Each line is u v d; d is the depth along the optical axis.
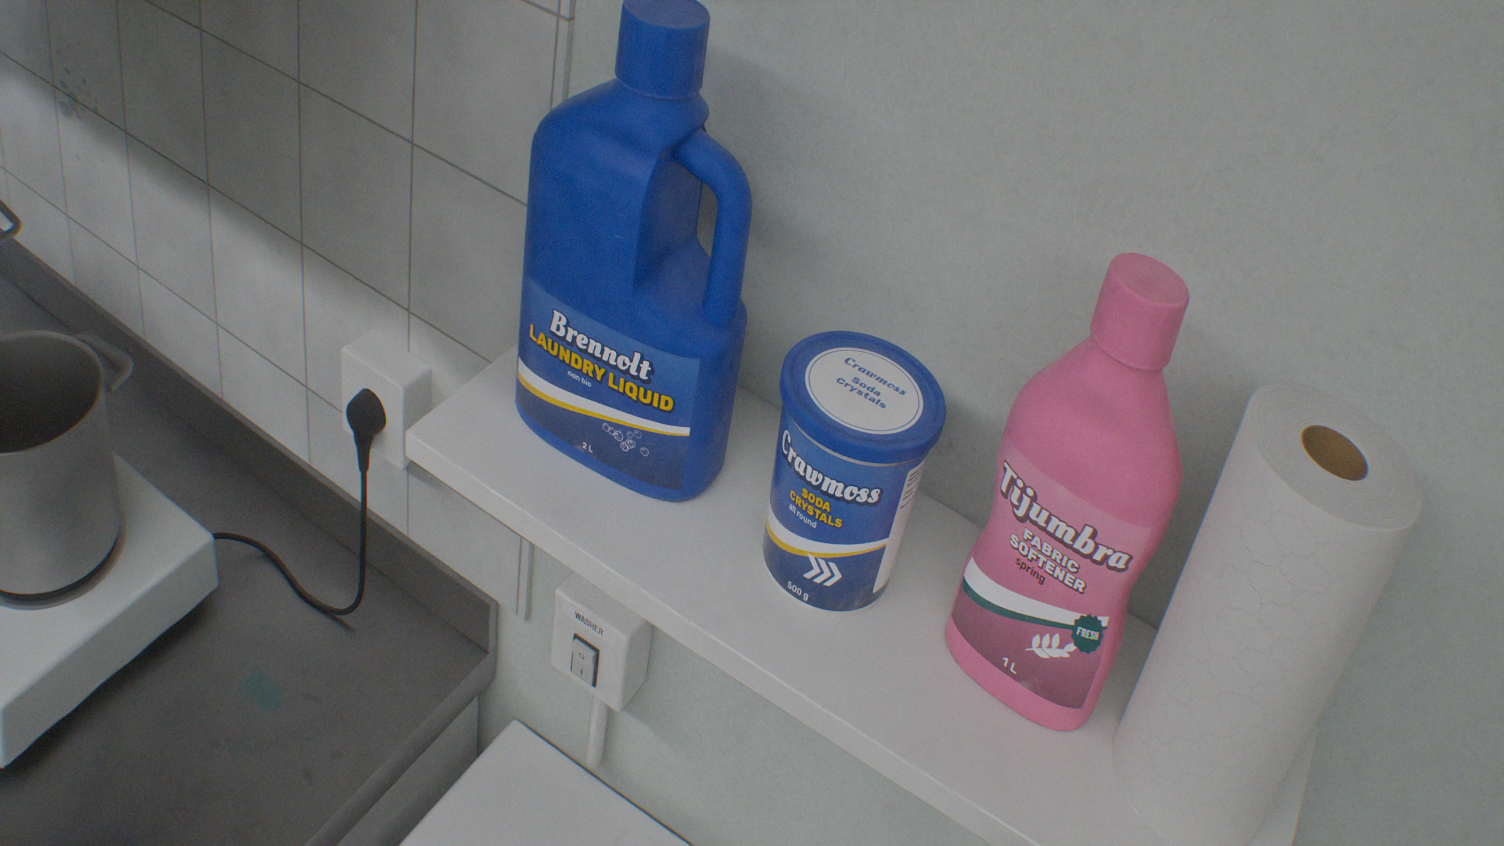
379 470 1.317
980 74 0.820
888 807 1.125
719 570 0.873
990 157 0.839
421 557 1.323
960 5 0.809
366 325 1.237
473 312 1.148
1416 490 0.662
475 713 1.373
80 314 1.537
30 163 1.487
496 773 1.282
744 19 0.897
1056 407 0.734
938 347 0.918
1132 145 0.784
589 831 1.253
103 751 1.143
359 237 1.193
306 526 1.404
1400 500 0.653
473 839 1.221
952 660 0.849
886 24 0.841
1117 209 0.806
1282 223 0.750
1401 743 0.833
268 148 1.217
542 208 0.847
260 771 1.167
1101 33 0.766
